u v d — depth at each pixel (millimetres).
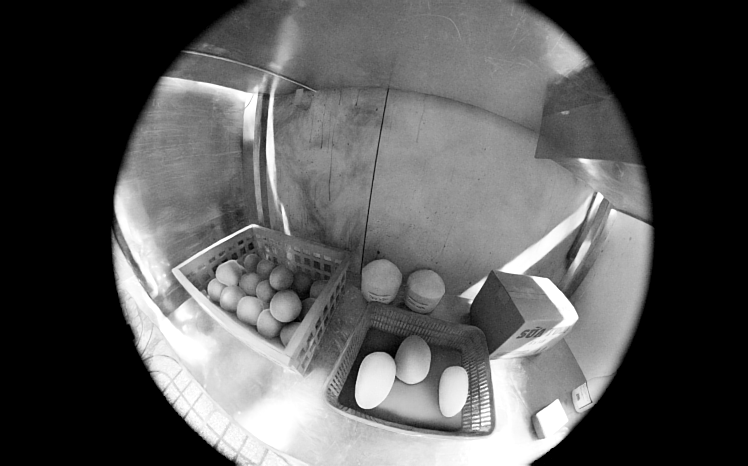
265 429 113
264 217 546
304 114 434
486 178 414
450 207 476
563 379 186
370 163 471
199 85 170
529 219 423
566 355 254
